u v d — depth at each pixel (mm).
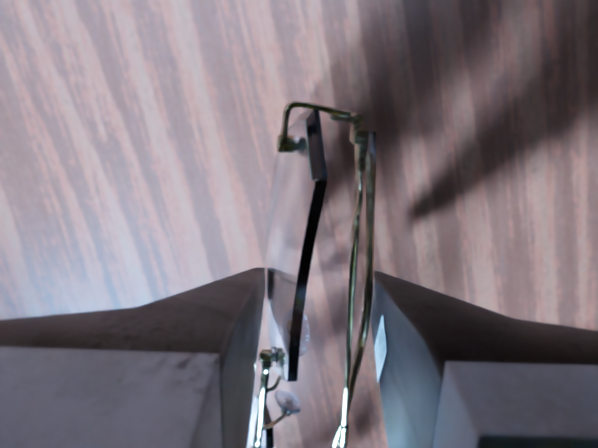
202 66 114
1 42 116
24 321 65
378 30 108
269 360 100
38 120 122
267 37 111
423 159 117
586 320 128
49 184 127
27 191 128
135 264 133
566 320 128
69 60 116
